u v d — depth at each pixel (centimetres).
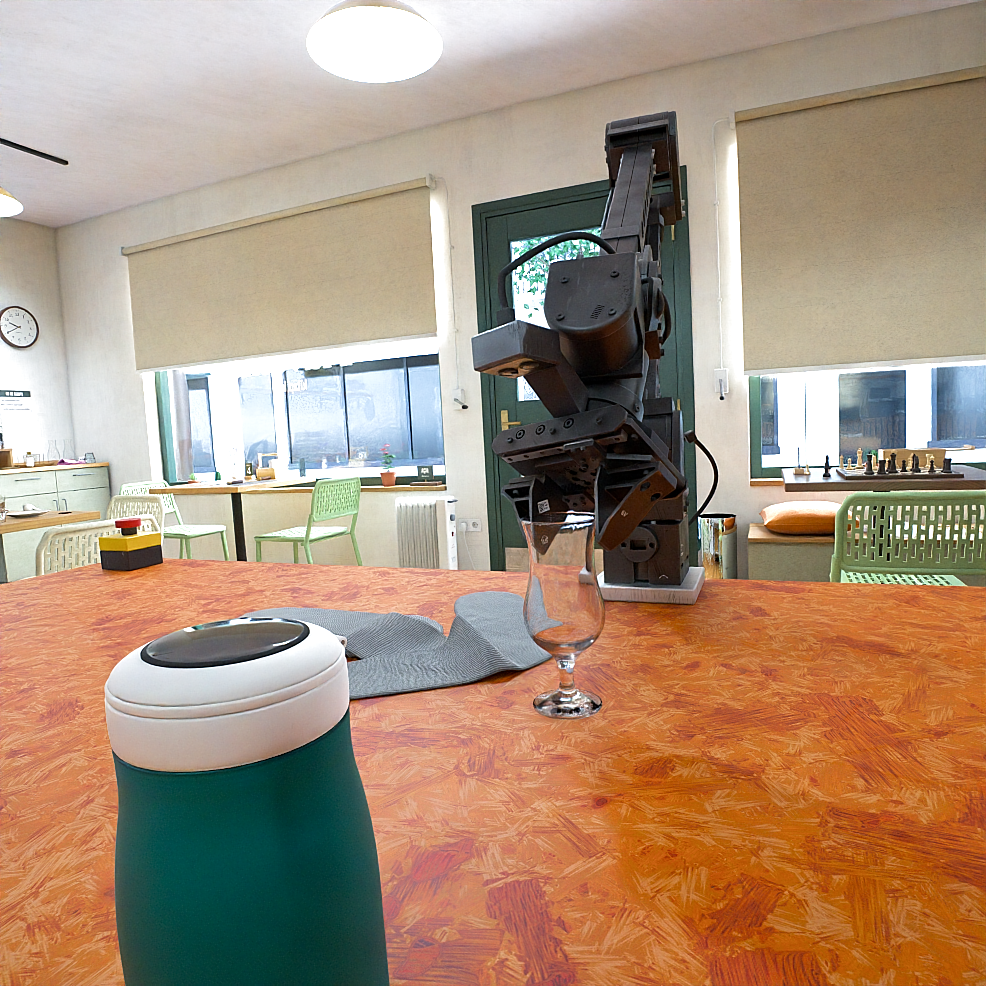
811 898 26.1
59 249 543.1
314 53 188.2
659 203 86.5
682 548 73.4
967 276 304.6
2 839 32.8
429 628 62.5
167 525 526.3
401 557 417.0
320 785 18.9
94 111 358.0
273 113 376.6
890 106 309.2
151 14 279.2
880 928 24.2
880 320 320.6
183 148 413.2
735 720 42.6
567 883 28.0
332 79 344.1
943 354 311.8
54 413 543.3
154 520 227.5
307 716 18.4
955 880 26.4
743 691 47.1
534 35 314.2
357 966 19.4
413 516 415.5
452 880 28.6
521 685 50.6
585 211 374.7
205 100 356.3
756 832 30.7
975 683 45.6
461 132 397.6
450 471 424.4
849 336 326.6
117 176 448.2
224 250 471.0
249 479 437.8
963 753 36.4
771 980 22.3
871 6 297.6
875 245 318.1
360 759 40.1
